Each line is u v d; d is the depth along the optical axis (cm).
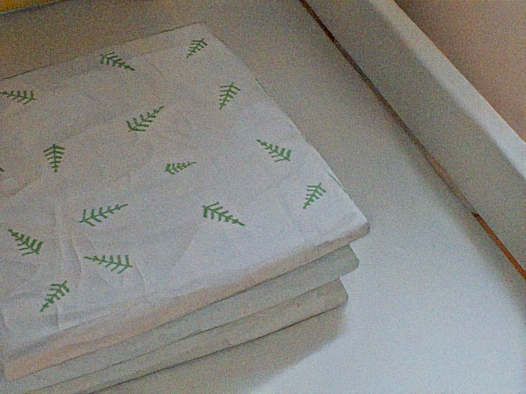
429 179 51.9
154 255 41.8
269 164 45.7
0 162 45.7
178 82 49.9
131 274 41.1
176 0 62.9
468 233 49.3
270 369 43.6
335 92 56.8
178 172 45.3
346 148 53.5
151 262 41.5
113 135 47.1
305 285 43.7
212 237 42.5
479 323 45.5
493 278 47.3
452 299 46.4
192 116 48.0
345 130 54.5
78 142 46.8
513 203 46.6
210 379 43.2
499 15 60.0
